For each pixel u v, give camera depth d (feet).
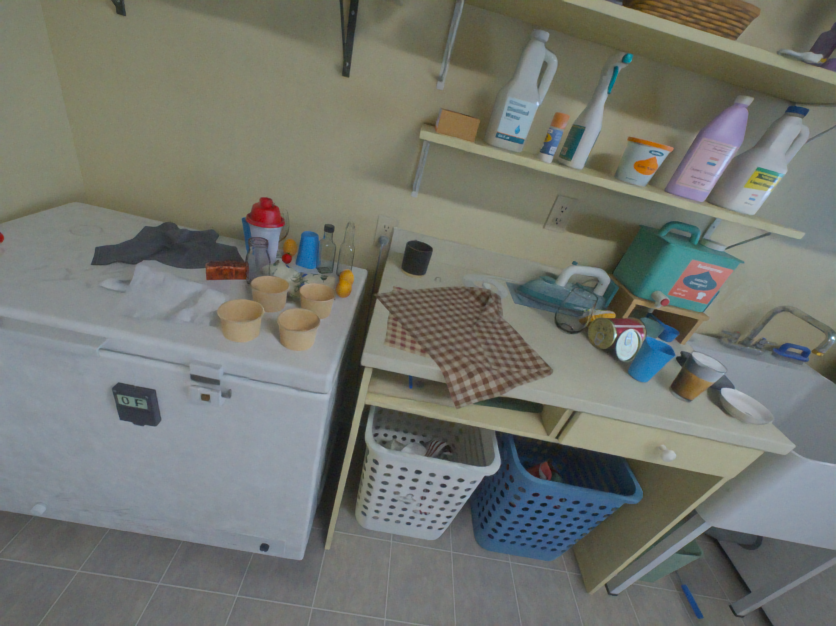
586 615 4.083
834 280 4.024
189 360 2.359
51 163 3.486
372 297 4.440
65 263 2.745
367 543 4.184
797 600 4.208
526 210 3.791
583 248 3.977
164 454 2.924
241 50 3.186
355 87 3.289
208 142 3.599
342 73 3.211
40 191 3.442
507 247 4.015
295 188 3.793
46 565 3.376
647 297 3.502
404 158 3.585
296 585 3.692
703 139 2.927
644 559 3.985
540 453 4.995
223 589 3.530
